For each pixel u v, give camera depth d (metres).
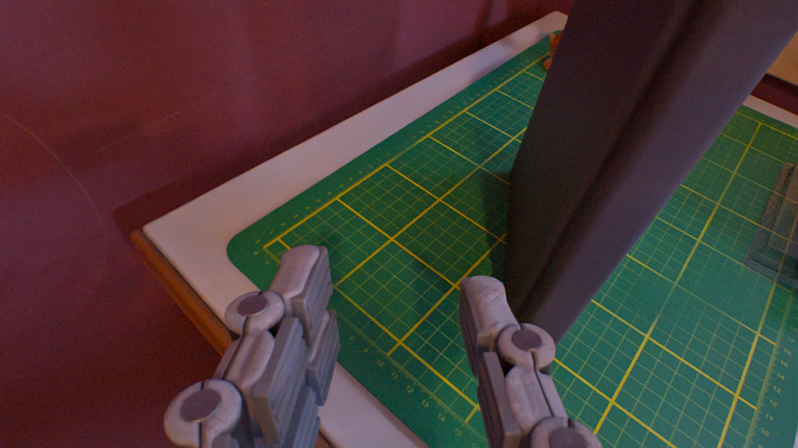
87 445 0.423
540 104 0.280
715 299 0.279
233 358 0.105
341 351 0.236
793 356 0.257
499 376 0.112
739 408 0.234
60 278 0.302
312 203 0.302
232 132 0.339
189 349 0.456
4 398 0.323
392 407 0.219
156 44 0.261
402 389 0.225
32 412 0.350
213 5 0.273
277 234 0.282
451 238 0.293
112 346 0.374
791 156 0.388
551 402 0.108
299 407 0.122
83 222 0.291
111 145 0.276
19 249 0.270
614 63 0.158
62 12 0.219
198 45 0.280
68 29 0.225
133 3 0.240
